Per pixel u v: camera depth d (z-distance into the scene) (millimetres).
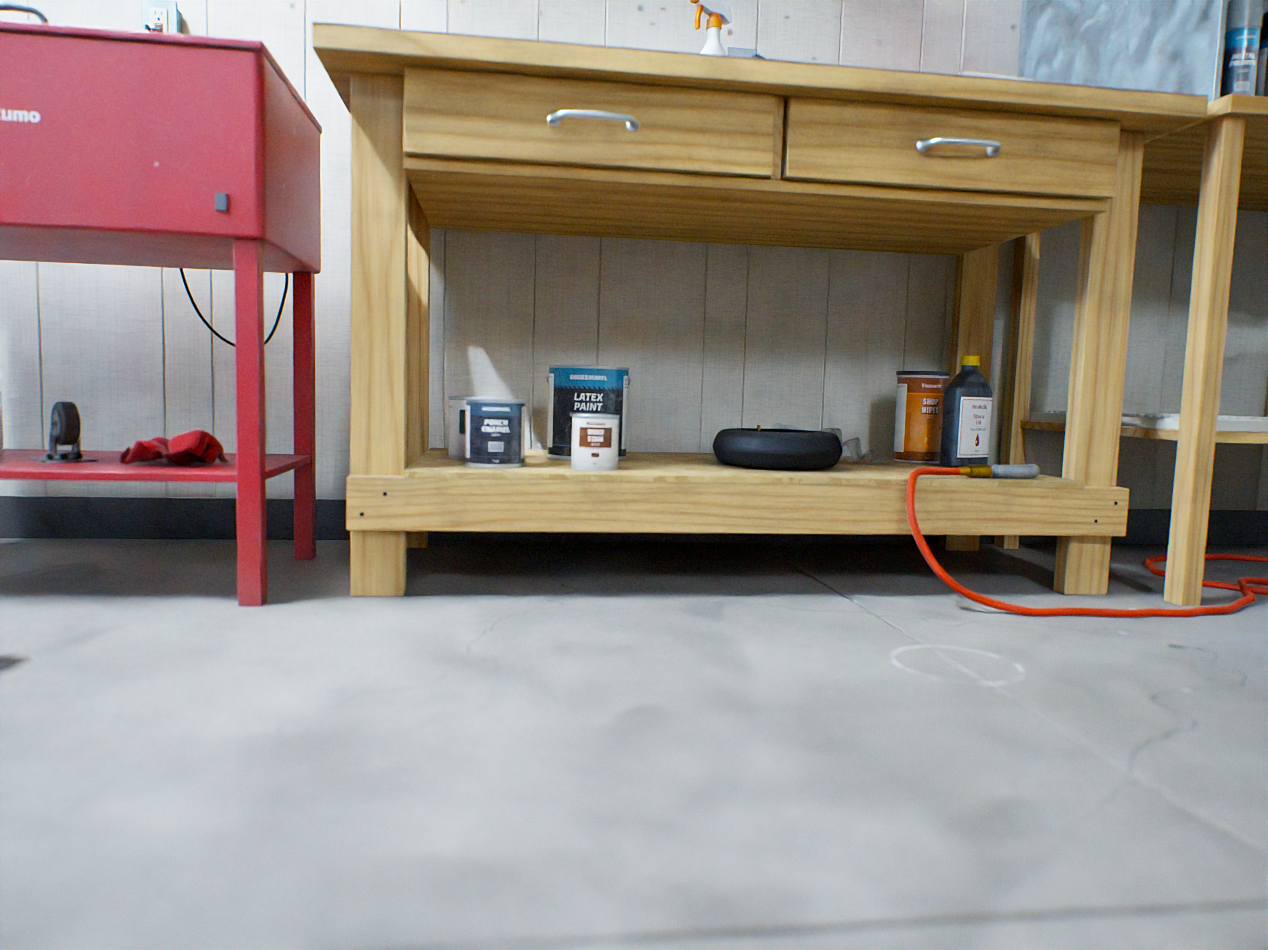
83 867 657
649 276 2094
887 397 2203
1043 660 1258
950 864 697
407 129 1398
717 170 1470
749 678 1140
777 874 675
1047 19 2041
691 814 768
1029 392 2252
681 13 2045
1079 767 891
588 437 1571
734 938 594
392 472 1503
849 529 1583
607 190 1539
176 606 1416
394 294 1475
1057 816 784
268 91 1377
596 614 1443
